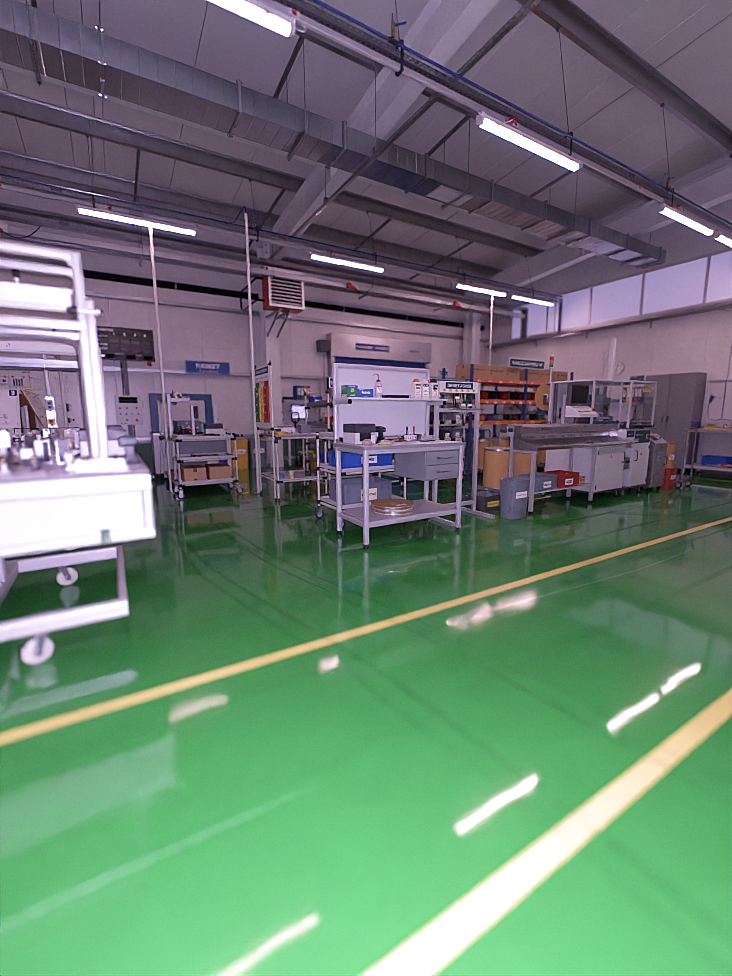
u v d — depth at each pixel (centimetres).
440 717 165.7
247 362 946.1
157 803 129.0
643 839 117.4
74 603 267.0
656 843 116.2
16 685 185.6
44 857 113.0
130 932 96.4
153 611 256.0
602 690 181.3
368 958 91.8
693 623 238.6
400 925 97.8
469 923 98.1
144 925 97.8
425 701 175.0
